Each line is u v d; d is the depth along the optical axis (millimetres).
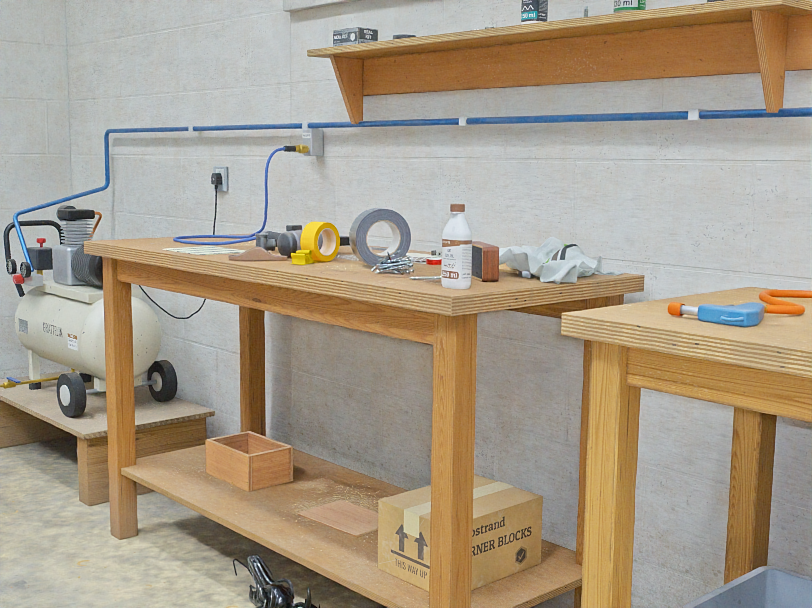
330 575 2254
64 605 2567
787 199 1991
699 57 2084
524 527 2257
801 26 1920
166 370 3605
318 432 3205
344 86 2824
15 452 3882
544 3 2291
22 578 2727
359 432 3051
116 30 3958
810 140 1947
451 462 1919
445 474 1934
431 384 2797
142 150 3888
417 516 2156
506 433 2604
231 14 3362
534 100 2441
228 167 3455
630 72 2210
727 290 1963
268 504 2684
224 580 2731
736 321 1504
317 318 2216
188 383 3782
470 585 1990
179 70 3636
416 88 2711
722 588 1777
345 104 2852
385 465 2974
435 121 2642
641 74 2190
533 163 2460
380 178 2880
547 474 2513
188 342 3756
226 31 3393
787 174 1987
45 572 2768
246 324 3238
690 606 1703
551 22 2181
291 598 1715
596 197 2330
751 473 1967
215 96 3477
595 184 2329
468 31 2363
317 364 3178
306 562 2318
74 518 3184
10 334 4270
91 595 2627
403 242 2291
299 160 3155
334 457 3154
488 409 2644
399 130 2804
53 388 3849
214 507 2656
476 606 2086
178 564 2834
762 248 2039
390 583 2193
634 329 1537
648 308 1705
